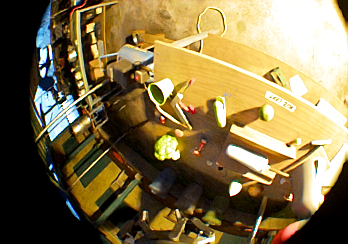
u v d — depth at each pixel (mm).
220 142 633
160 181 2535
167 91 581
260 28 1010
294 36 871
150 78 1184
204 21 1225
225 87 506
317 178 296
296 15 779
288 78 810
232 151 532
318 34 713
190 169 2458
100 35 1697
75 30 1186
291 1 747
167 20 1400
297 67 959
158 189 2368
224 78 493
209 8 1146
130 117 2729
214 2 1098
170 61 577
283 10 827
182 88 606
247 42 1121
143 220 144
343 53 560
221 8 1096
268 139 478
